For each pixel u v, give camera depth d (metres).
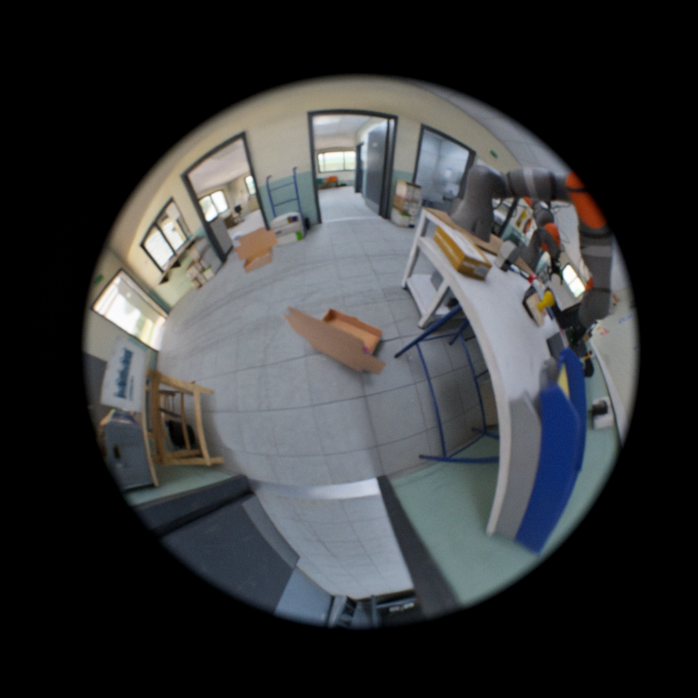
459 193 1.033
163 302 0.902
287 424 0.783
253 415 0.782
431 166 1.084
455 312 0.506
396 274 1.215
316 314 1.048
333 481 0.663
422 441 0.761
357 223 1.650
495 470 0.269
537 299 0.144
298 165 0.564
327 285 1.150
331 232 1.527
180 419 0.610
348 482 0.664
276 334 0.991
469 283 0.215
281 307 1.075
